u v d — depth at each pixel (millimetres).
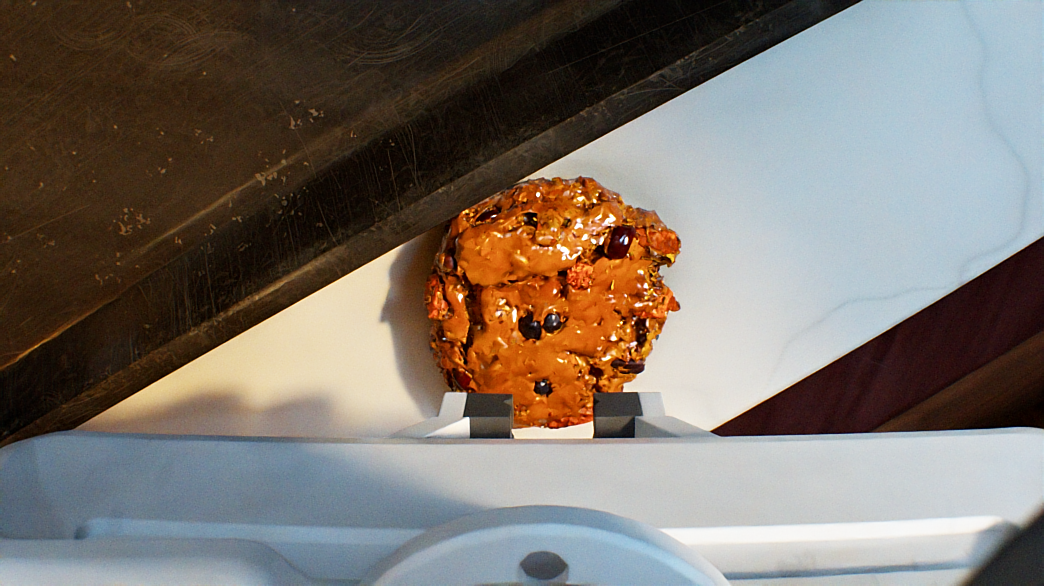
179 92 319
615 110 299
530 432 392
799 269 363
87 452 209
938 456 201
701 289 365
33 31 306
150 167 331
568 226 328
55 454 207
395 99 324
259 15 309
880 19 320
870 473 196
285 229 328
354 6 309
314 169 331
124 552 154
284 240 327
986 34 323
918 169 346
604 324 343
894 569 170
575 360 350
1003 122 338
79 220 339
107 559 152
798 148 341
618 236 329
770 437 214
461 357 350
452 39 316
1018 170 347
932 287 369
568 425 364
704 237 355
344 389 379
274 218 332
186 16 308
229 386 377
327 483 199
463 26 314
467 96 319
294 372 375
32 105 318
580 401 357
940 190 350
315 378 376
